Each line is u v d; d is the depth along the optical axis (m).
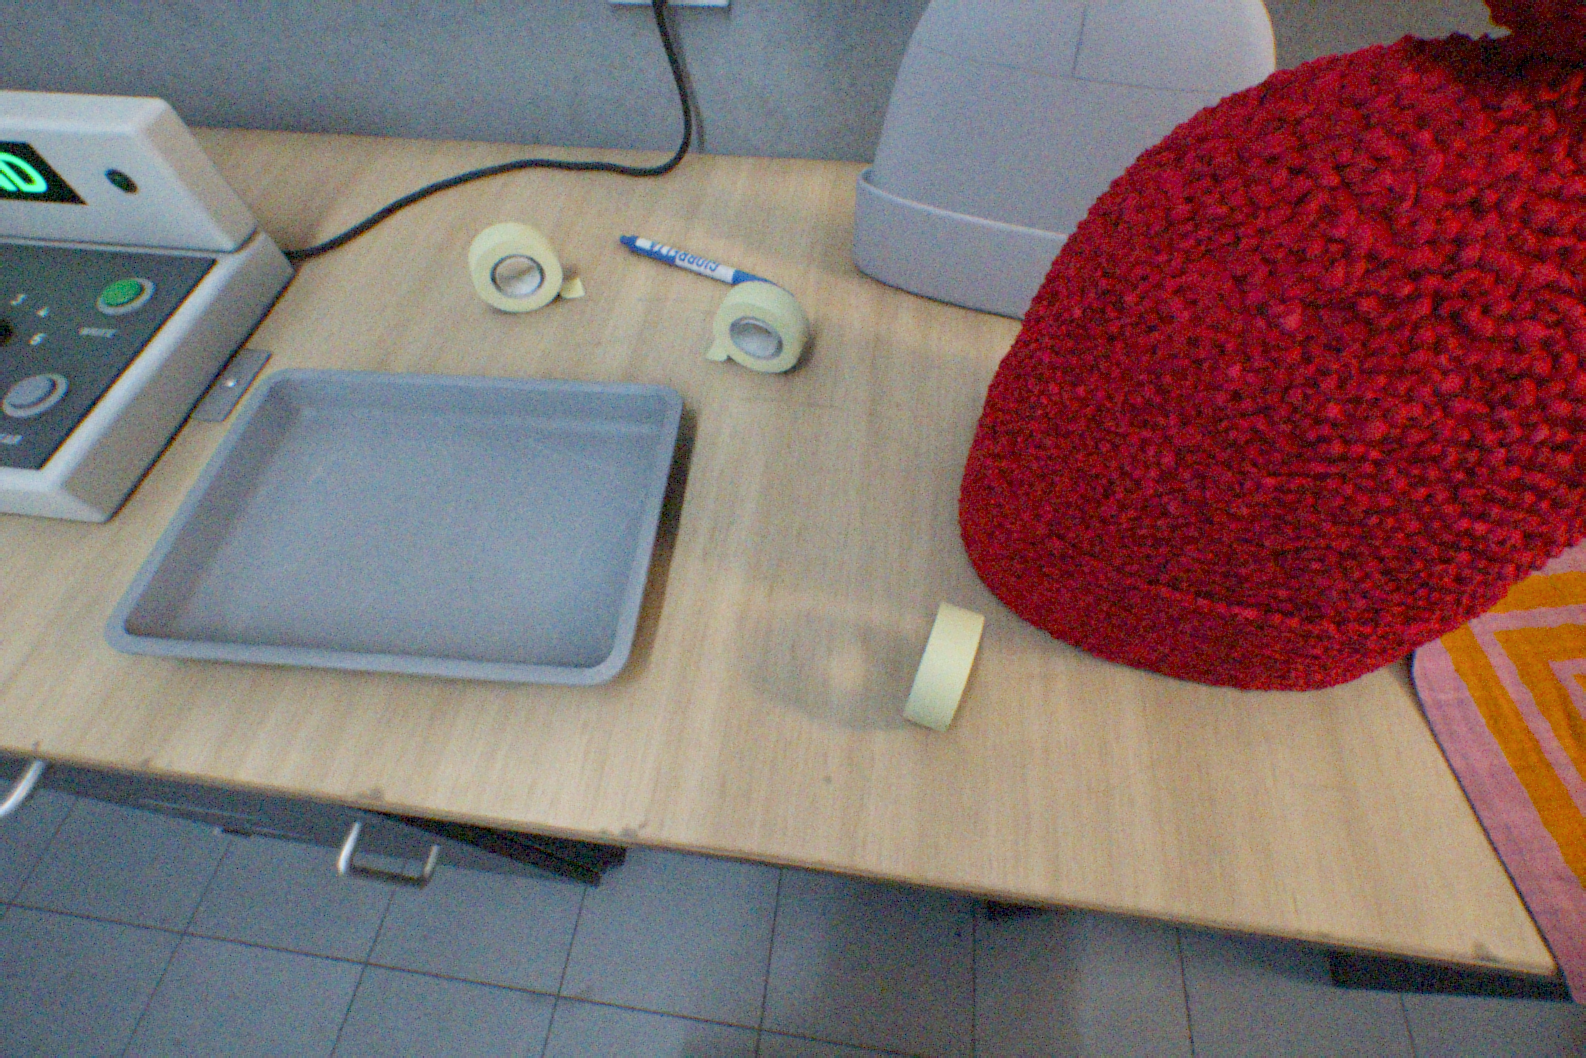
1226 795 0.313
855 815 0.313
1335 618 0.276
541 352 0.467
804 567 0.378
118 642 0.333
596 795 0.320
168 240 0.459
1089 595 0.310
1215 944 1.065
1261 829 0.306
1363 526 0.233
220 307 0.456
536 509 0.397
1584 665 0.338
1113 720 0.332
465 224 0.541
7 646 0.366
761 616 0.364
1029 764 0.322
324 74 0.570
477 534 0.390
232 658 0.327
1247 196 0.208
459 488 0.406
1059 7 0.331
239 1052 1.026
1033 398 0.280
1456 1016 1.012
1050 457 0.283
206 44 0.562
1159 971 1.049
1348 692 0.336
